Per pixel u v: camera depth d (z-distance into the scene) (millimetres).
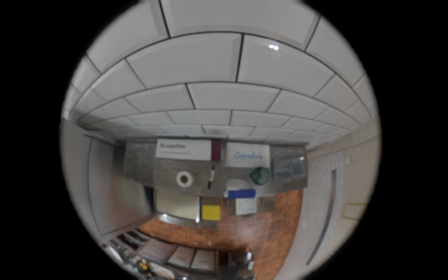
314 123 292
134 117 301
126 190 580
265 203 918
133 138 545
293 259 819
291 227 1444
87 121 252
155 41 84
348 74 57
